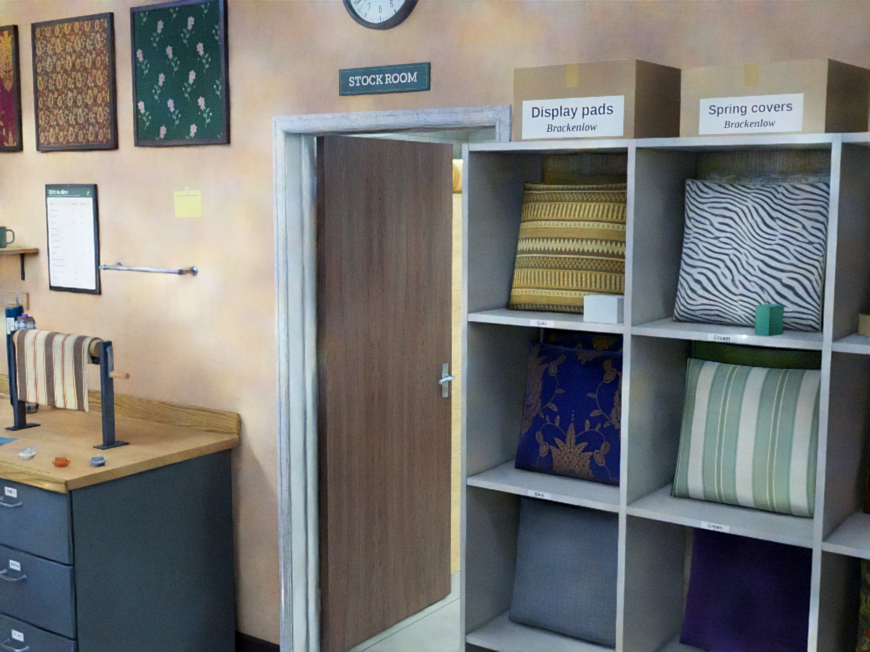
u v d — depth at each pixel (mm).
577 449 2972
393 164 4351
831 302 2430
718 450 2745
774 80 2517
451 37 3444
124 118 4370
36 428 4267
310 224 4024
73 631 3600
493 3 3344
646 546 2902
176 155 4218
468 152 2941
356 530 4320
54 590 3628
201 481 4020
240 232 4062
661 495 2879
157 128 4237
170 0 4152
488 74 3380
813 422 2663
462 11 3411
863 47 2744
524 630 3148
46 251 4749
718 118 2613
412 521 4649
